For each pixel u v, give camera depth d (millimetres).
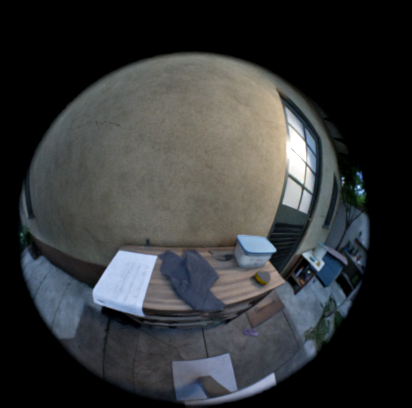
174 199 404
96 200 340
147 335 497
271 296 876
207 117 240
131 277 301
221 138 294
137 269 340
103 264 541
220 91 146
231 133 281
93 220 383
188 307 242
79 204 319
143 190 368
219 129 272
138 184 352
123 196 363
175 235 487
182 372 203
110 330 389
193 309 239
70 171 208
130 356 236
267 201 450
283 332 380
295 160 369
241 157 338
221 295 284
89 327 271
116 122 181
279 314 617
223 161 346
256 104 166
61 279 456
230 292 294
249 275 361
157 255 430
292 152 341
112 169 295
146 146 282
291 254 879
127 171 317
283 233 658
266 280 297
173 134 273
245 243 399
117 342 312
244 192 418
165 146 295
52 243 356
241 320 685
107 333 342
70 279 579
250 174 377
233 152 326
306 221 647
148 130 246
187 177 367
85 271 563
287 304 696
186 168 349
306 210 598
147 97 141
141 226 443
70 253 458
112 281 260
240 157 338
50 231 296
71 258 473
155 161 319
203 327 650
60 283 396
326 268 660
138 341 412
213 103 196
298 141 277
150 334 514
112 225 417
